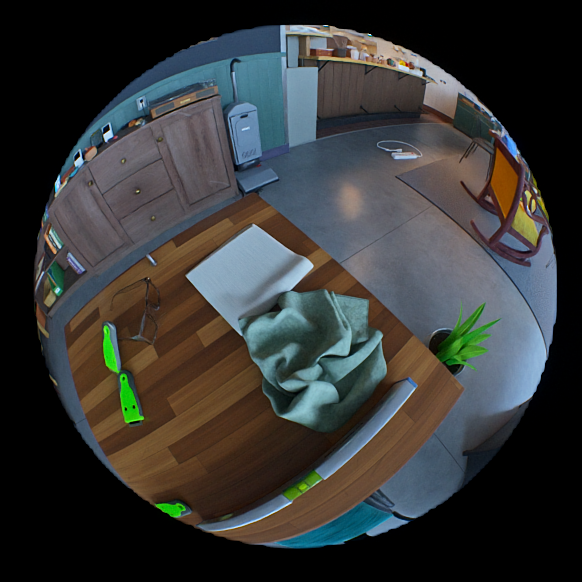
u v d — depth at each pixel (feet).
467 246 4.887
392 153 6.991
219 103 3.558
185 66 2.979
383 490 2.412
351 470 0.916
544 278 4.305
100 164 2.833
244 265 1.566
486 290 4.208
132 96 2.733
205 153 4.340
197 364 1.229
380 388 1.145
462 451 2.525
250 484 0.881
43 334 3.545
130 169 3.443
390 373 1.185
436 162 7.106
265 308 1.381
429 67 8.281
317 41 4.411
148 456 0.902
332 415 1.072
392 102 8.675
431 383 1.133
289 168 6.493
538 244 3.440
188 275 1.536
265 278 1.507
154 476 0.827
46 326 3.723
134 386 1.111
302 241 1.686
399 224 5.208
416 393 1.112
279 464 0.949
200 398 1.127
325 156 6.905
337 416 1.064
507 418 2.574
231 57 3.435
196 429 1.033
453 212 5.504
